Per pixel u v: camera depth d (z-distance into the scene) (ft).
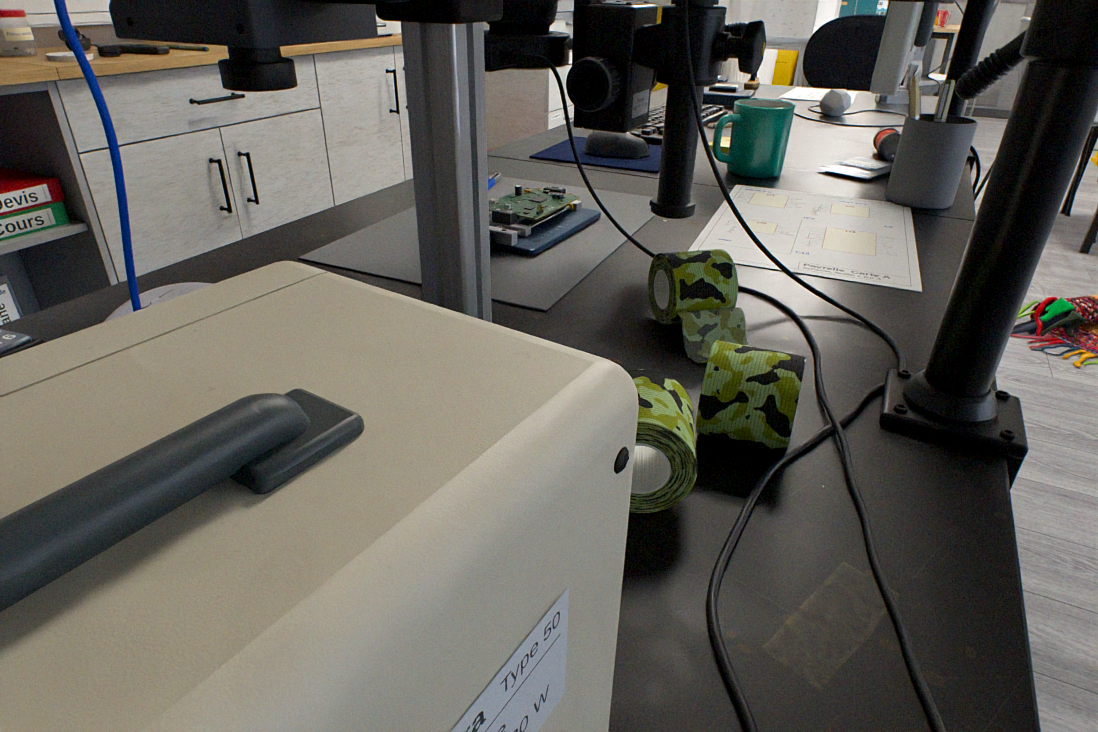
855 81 7.474
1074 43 1.014
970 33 3.281
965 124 2.532
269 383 0.440
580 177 3.054
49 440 0.383
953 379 1.310
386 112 7.750
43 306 6.052
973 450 1.297
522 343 0.493
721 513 1.132
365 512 0.335
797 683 0.859
